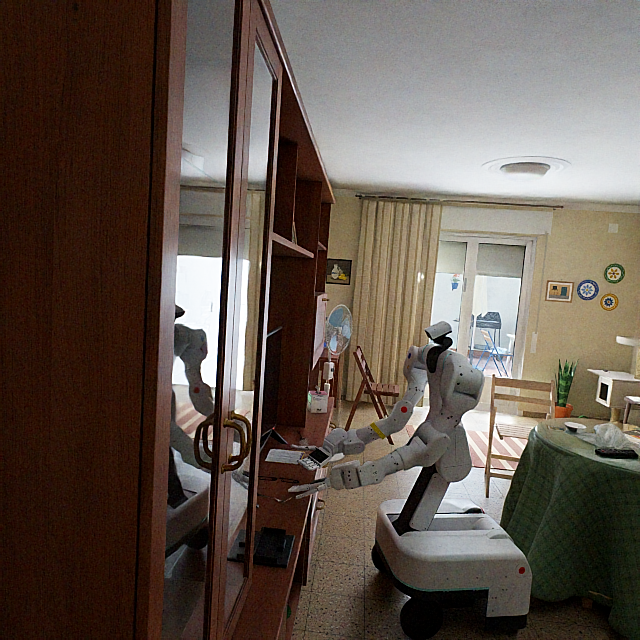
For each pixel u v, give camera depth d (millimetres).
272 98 1215
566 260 5406
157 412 620
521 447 4472
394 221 5422
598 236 5352
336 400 5737
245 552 1332
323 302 3275
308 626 2005
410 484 3492
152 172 589
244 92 909
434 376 2085
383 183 5003
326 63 2290
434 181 4731
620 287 5380
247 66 916
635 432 2607
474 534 2122
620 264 5358
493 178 4424
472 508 2355
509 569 1976
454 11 1781
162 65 576
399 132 3264
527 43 1973
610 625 2056
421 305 5499
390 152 3784
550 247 5409
